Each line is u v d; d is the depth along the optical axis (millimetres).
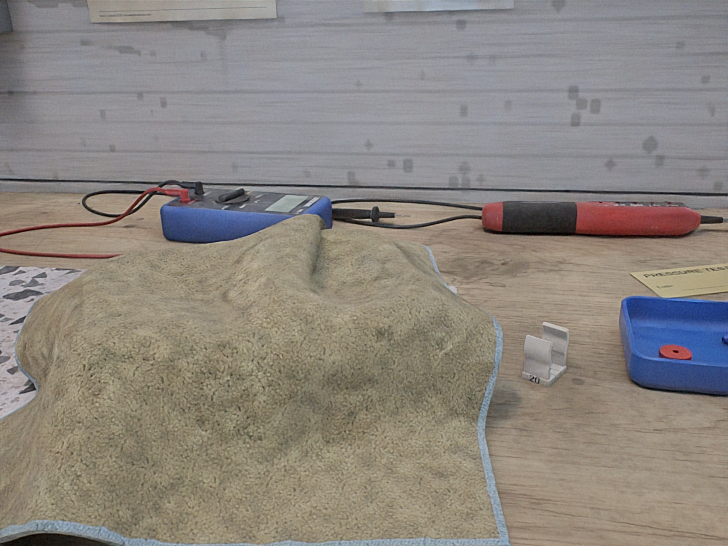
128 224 740
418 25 717
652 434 381
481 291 557
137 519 310
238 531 318
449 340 373
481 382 381
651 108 706
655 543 310
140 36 776
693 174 723
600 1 678
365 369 356
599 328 494
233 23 751
